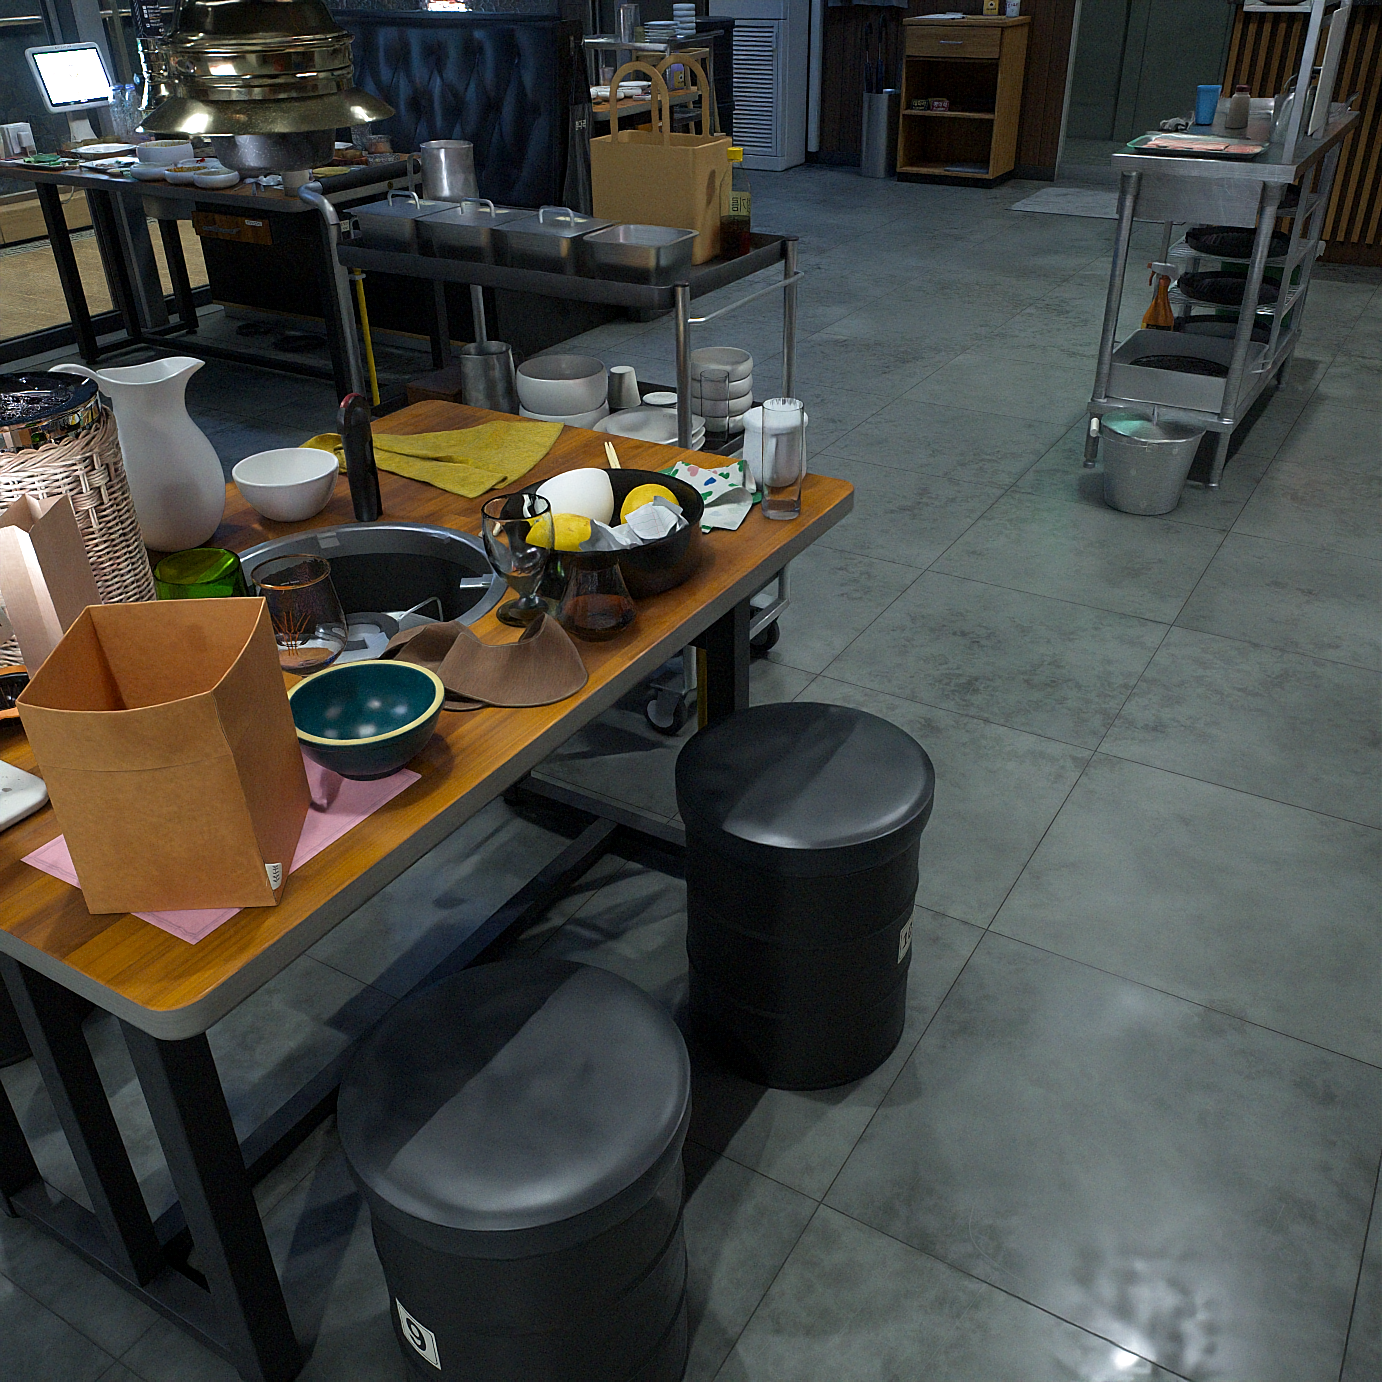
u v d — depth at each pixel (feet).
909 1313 4.974
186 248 21.663
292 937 3.408
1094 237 21.125
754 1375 4.774
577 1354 4.110
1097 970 6.560
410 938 6.861
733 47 26.328
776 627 9.301
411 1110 3.995
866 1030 5.839
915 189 25.054
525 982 4.475
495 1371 4.106
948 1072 6.002
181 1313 4.844
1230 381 11.395
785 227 22.239
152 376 5.291
